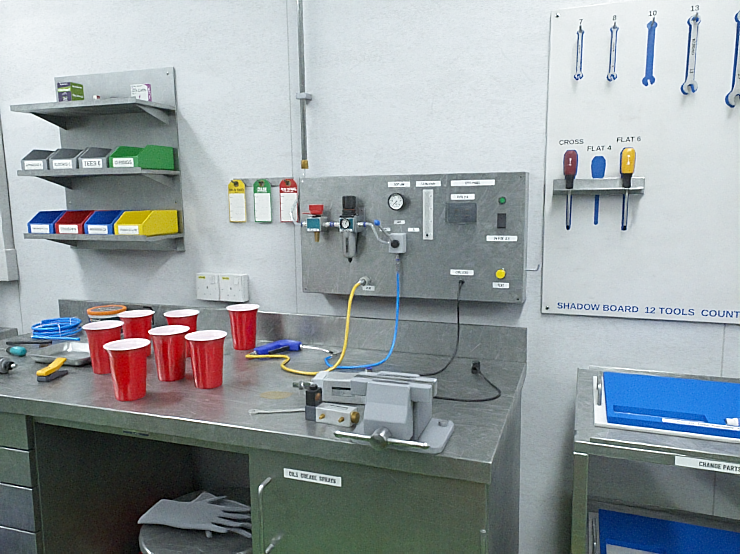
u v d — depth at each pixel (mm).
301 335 1764
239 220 1859
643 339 1514
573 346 1575
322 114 1728
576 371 1581
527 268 1588
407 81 1629
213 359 1367
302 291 1831
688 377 1409
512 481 1412
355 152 1709
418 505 1066
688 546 1294
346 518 1121
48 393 1368
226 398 1311
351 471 1104
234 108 1824
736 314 1425
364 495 1101
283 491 1162
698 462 1004
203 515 1357
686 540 1316
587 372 1461
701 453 1001
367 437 975
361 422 1128
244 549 1268
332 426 1146
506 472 1287
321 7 1684
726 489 1498
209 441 1232
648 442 1060
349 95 1692
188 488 1956
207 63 1834
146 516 1367
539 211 1557
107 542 1631
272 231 1838
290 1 1714
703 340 1468
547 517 1664
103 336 1484
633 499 1578
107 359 1499
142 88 1800
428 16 1586
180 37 1854
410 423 1001
